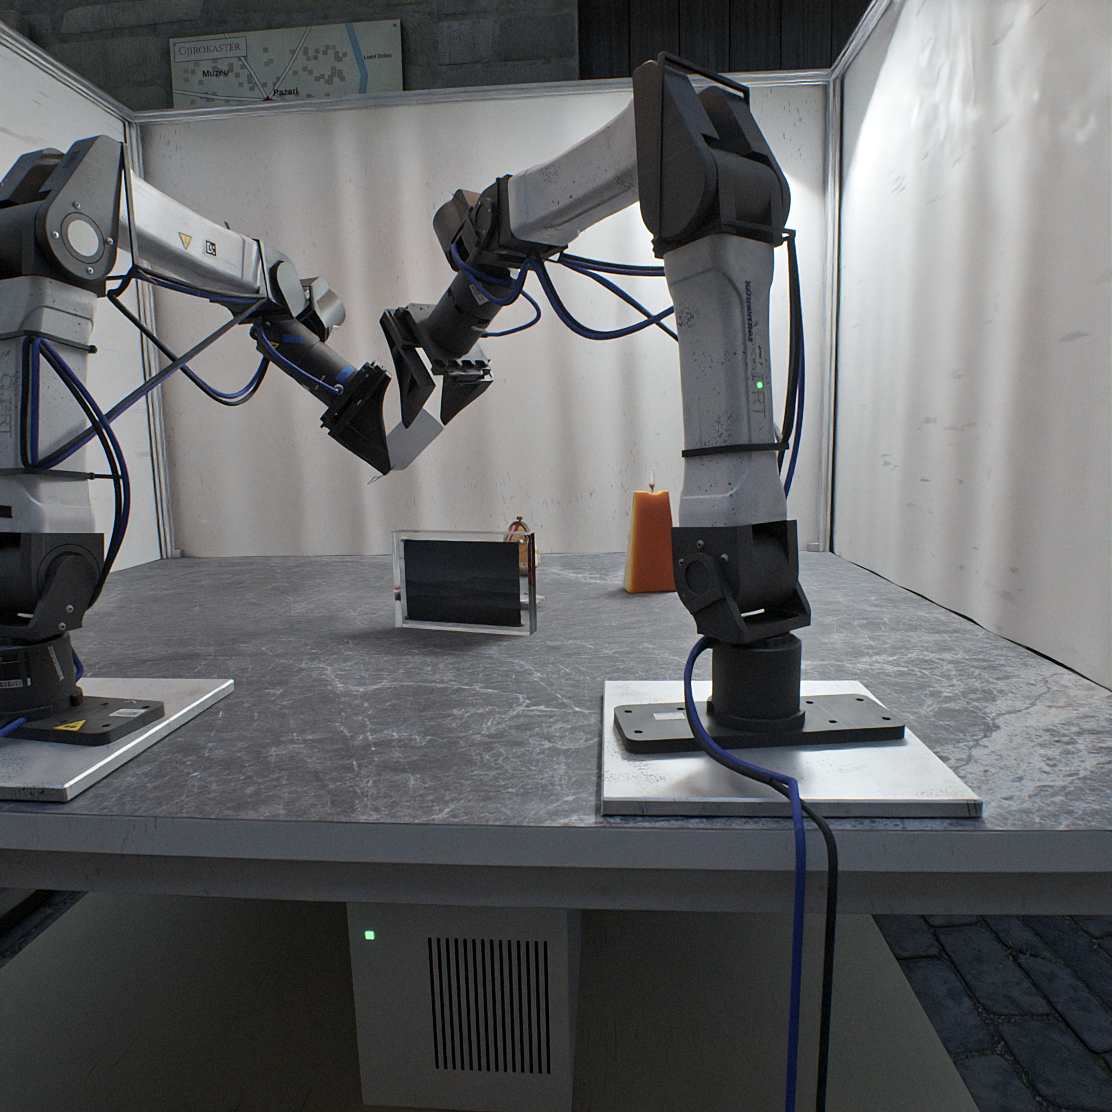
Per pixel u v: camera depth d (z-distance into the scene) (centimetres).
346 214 145.1
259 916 122.6
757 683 50.5
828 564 131.1
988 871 41.7
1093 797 44.6
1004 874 42.7
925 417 101.8
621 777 46.7
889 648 78.0
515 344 146.5
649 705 56.5
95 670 76.0
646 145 50.6
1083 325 67.2
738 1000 101.8
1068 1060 116.1
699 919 119.8
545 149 140.7
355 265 146.6
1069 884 42.5
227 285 74.4
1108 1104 107.9
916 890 43.2
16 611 57.6
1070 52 67.3
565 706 63.0
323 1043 95.7
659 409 146.4
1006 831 41.4
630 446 147.7
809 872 43.6
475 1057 84.1
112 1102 86.6
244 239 74.7
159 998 103.9
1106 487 64.1
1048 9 70.0
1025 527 77.0
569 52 177.9
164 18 183.7
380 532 154.5
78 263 56.0
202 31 183.5
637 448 147.5
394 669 74.6
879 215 116.9
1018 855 41.4
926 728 56.2
